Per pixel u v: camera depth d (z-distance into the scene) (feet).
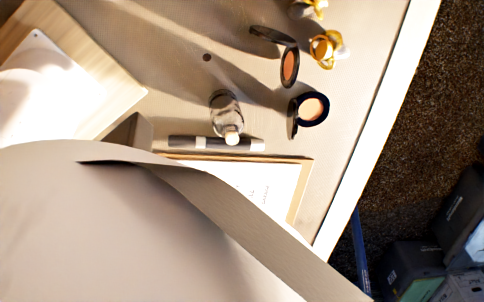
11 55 1.314
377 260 7.665
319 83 1.699
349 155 1.984
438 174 6.438
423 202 6.806
